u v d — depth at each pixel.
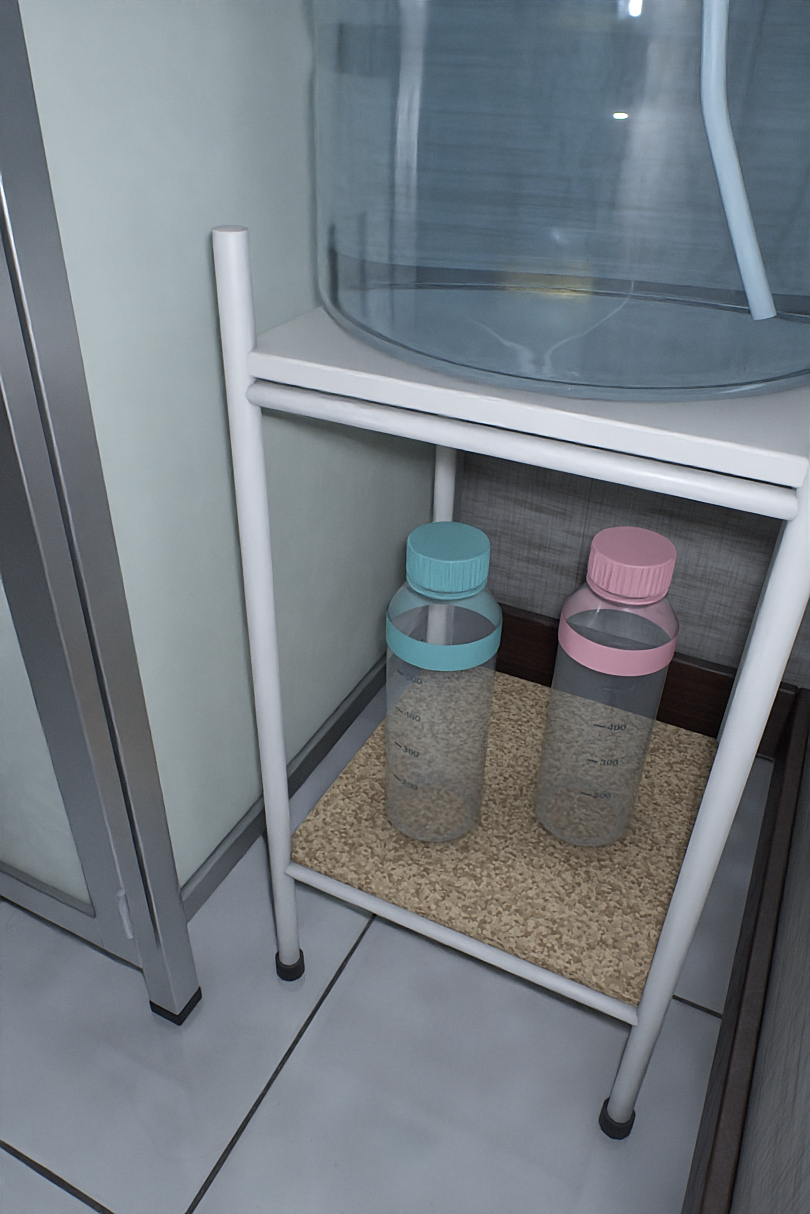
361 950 0.676
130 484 0.434
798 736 0.764
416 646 0.501
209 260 0.442
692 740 0.684
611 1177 0.546
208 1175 0.541
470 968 0.665
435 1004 0.640
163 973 0.590
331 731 0.728
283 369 0.387
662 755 0.669
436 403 0.362
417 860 0.581
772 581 0.336
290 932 0.626
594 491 0.819
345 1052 0.609
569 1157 0.555
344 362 0.381
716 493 0.326
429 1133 0.565
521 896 0.559
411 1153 0.555
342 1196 0.534
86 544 0.406
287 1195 0.533
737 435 0.323
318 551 0.635
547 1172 0.547
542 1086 0.592
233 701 0.583
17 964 0.659
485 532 0.896
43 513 0.380
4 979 0.648
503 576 0.913
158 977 0.596
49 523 0.384
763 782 0.836
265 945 0.678
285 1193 0.534
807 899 0.514
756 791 0.826
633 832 0.605
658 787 0.641
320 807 0.618
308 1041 0.615
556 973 0.521
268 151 0.461
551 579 0.889
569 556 0.866
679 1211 0.530
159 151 0.391
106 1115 0.570
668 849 0.593
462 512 0.896
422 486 0.783
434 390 0.359
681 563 0.816
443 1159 0.552
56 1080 0.588
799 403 0.353
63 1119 0.567
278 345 0.399
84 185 0.359
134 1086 0.586
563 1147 0.560
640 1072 0.523
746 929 0.647
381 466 0.694
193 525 0.490
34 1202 0.526
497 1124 0.571
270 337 0.408
